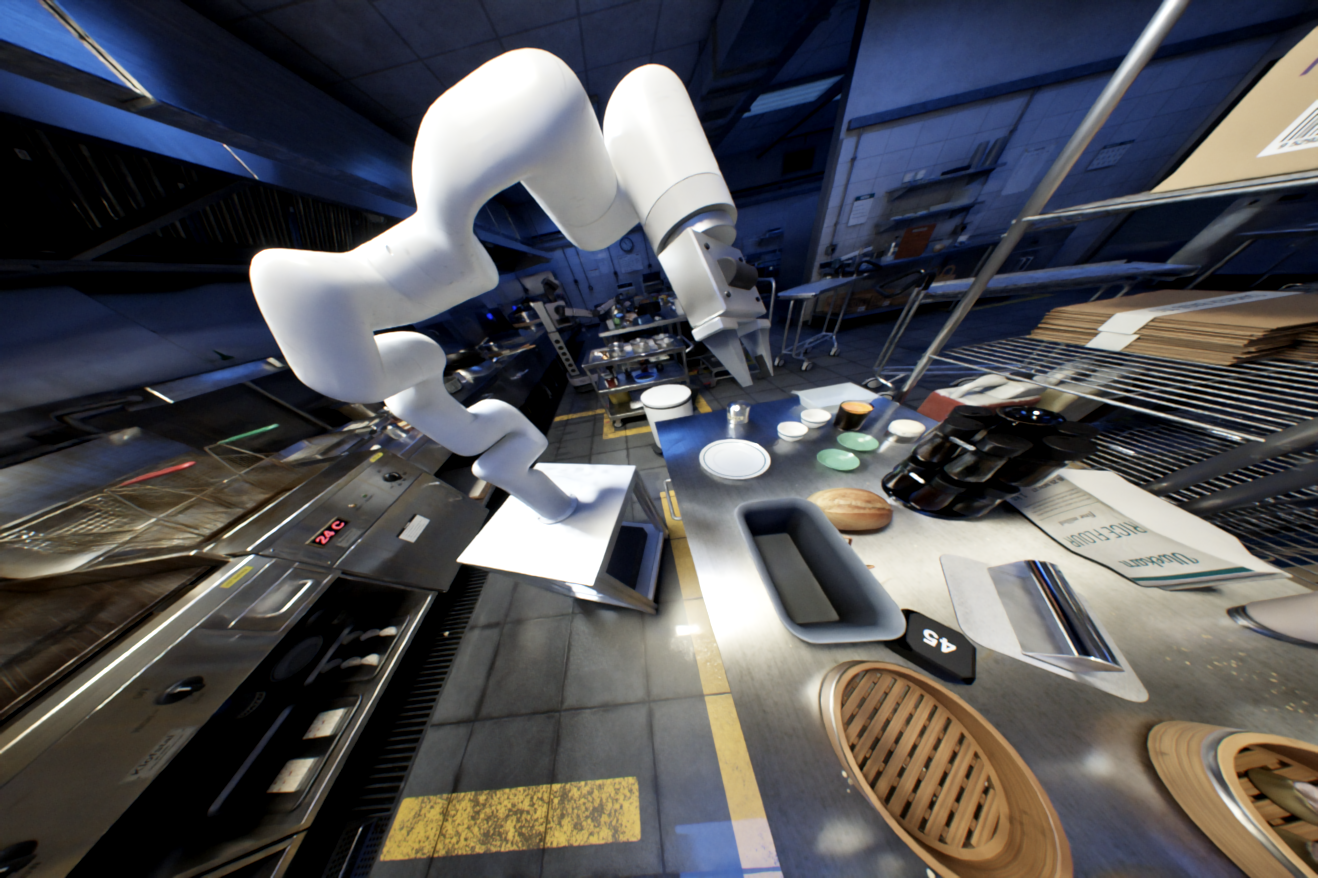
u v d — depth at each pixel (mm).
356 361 256
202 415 1109
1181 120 2498
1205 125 2513
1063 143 2545
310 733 734
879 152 2474
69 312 959
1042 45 2091
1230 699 260
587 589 995
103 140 600
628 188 212
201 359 1218
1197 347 467
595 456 1939
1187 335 466
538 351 3000
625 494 704
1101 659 253
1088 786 236
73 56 804
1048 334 624
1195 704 261
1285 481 324
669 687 813
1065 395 654
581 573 535
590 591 986
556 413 2720
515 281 5379
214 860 506
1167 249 2877
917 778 249
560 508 653
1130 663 290
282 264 196
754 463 652
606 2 1682
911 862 222
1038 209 448
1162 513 325
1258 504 534
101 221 981
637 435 2080
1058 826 198
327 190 1072
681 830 606
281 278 200
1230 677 271
